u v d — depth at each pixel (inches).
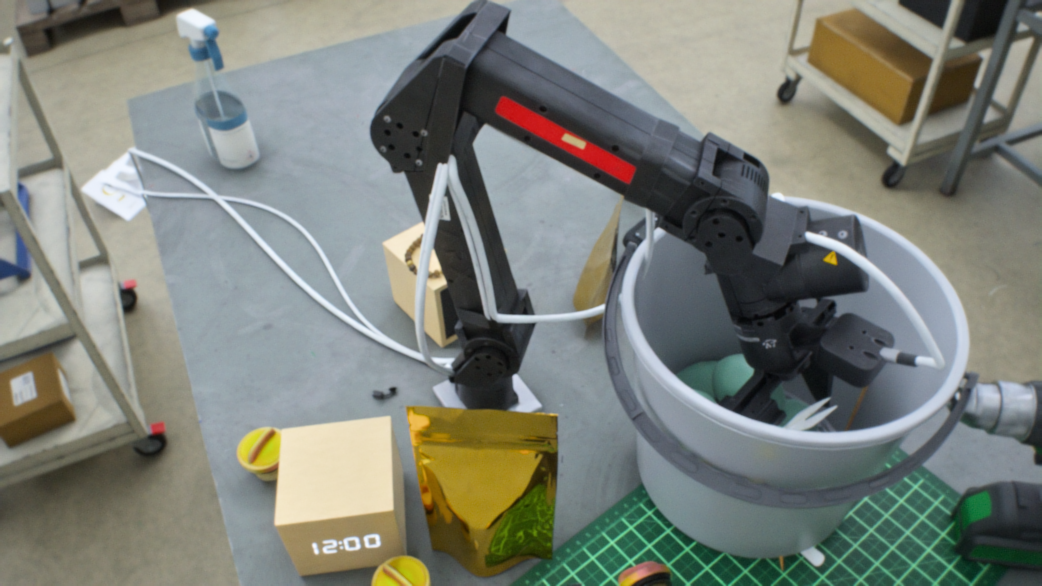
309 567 30.90
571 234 44.16
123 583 66.75
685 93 113.77
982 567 30.58
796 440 23.38
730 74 116.82
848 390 33.26
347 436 30.89
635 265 28.28
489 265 29.39
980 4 83.61
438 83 23.25
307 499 29.11
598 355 38.37
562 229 44.46
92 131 111.79
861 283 24.87
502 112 24.23
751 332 27.42
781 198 26.61
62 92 119.47
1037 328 83.21
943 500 32.64
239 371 38.25
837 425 34.40
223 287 42.05
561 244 43.64
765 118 109.27
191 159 49.63
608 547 31.69
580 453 34.75
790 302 27.11
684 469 26.75
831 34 101.95
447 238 28.55
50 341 60.96
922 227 94.03
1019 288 87.14
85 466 74.63
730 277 26.44
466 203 26.12
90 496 72.45
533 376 37.61
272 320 40.40
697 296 32.94
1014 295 86.46
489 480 29.13
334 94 54.06
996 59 84.25
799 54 109.07
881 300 30.33
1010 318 84.24
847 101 100.19
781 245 24.91
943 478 33.46
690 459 26.78
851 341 25.76
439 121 24.17
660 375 25.07
